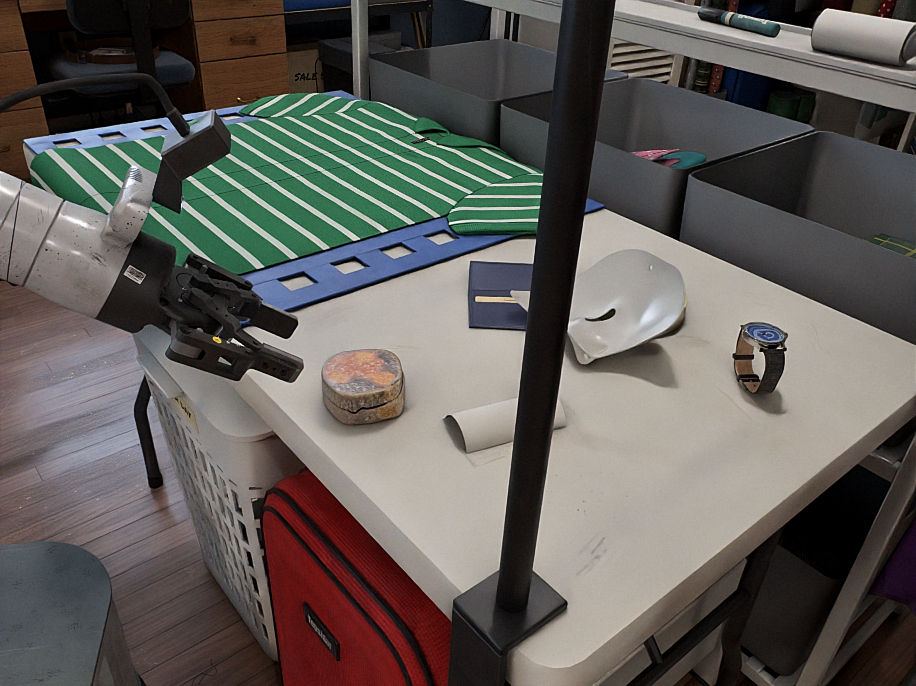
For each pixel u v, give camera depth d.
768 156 1.178
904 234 1.210
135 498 1.602
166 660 1.292
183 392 1.034
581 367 0.770
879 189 1.220
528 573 0.492
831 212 1.288
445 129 1.381
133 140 1.248
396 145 1.278
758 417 0.714
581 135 0.336
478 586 0.526
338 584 0.806
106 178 1.091
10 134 2.726
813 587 1.108
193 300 0.587
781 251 0.978
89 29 2.519
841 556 1.360
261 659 1.302
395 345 0.789
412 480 0.622
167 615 1.366
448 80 1.707
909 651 1.374
